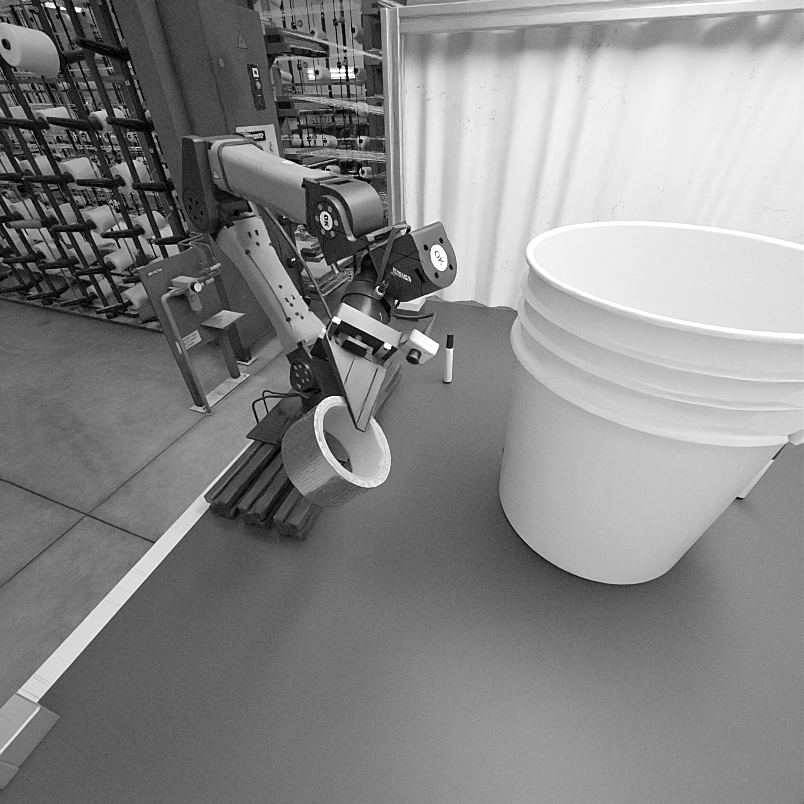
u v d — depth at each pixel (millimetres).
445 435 716
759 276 439
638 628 453
